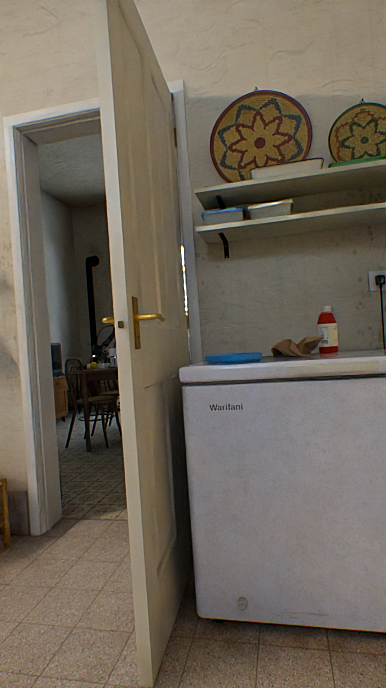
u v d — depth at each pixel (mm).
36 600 1571
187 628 1359
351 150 1780
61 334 6491
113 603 1520
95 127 2197
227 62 1901
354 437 1241
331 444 1255
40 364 2205
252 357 1452
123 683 1154
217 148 1901
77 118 2100
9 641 1355
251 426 1307
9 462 2177
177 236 1871
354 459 1241
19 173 2156
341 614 1255
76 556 1888
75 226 7082
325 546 1263
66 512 2415
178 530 1521
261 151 1863
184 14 1942
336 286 1810
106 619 1433
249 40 1878
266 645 1260
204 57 1924
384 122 1752
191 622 1387
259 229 1735
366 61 1772
